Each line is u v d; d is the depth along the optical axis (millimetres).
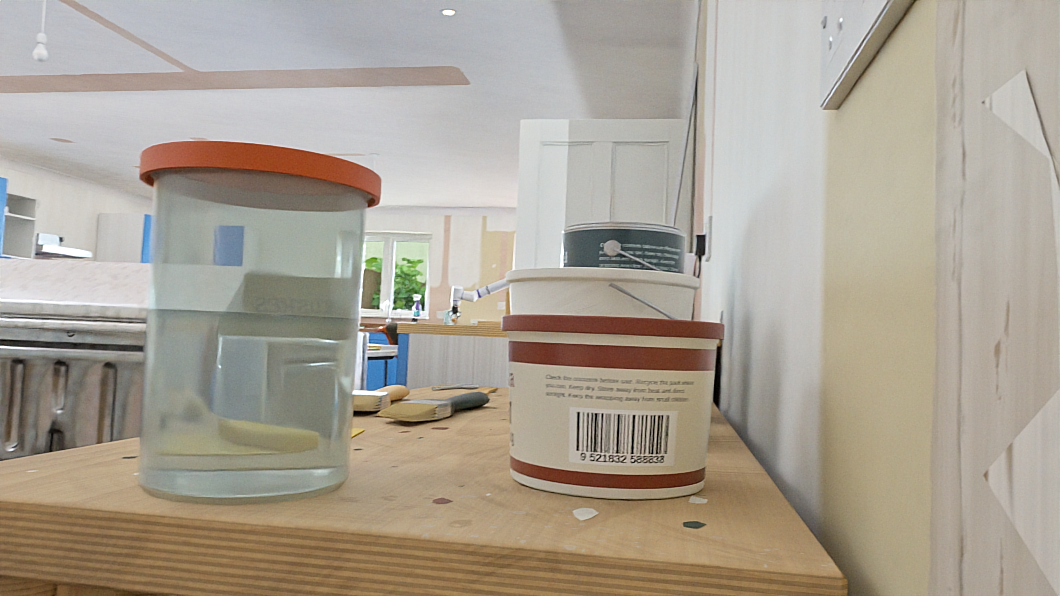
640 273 568
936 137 247
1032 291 178
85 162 7292
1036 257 177
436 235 9030
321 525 312
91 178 8100
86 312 1093
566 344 390
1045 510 168
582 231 1016
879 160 315
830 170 414
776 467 580
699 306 2224
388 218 9148
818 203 445
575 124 3846
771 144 673
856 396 341
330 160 356
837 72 360
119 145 6529
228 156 336
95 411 1091
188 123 5720
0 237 6540
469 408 825
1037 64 179
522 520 333
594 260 1001
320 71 4447
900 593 270
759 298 726
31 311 1101
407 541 302
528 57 4087
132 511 326
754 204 798
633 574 286
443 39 3888
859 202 347
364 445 533
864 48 319
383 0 3462
